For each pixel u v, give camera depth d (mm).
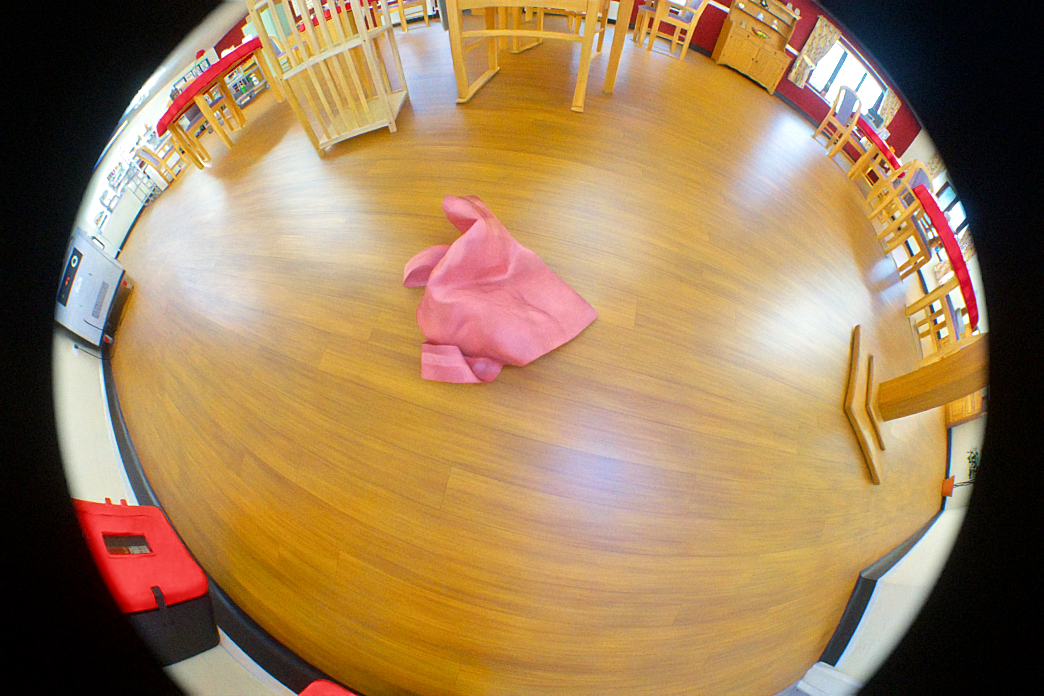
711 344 461
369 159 607
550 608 339
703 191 588
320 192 575
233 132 1024
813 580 300
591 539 373
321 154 627
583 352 453
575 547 369
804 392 436
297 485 379
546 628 328
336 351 448
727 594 327
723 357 455
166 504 306
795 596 296
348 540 360
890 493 323
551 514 384
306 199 571
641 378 442
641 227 532
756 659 250
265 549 334
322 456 397
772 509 371
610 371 445
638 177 584
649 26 1647
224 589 275
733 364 451
